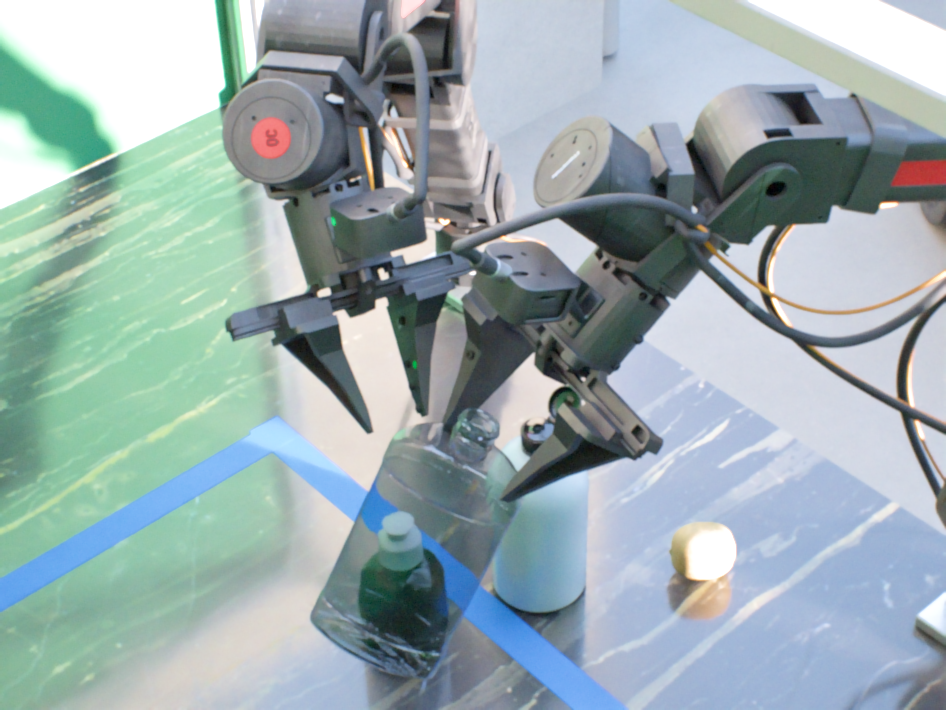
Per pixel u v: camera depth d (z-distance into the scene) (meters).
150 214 1.843
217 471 1.559
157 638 1.420
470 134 1.534
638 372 1.646
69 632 1.426
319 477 1.551
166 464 1.567
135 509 1.527
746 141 1.050
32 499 1.538
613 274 1.097
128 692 1.380
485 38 3.176
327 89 1.121
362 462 1.564
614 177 1.044
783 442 1.573
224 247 1.799
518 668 1.390
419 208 1.089
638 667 1.389
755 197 1.058
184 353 1.678
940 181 1.091
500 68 3.240
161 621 1.433
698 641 1.407
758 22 0.673
